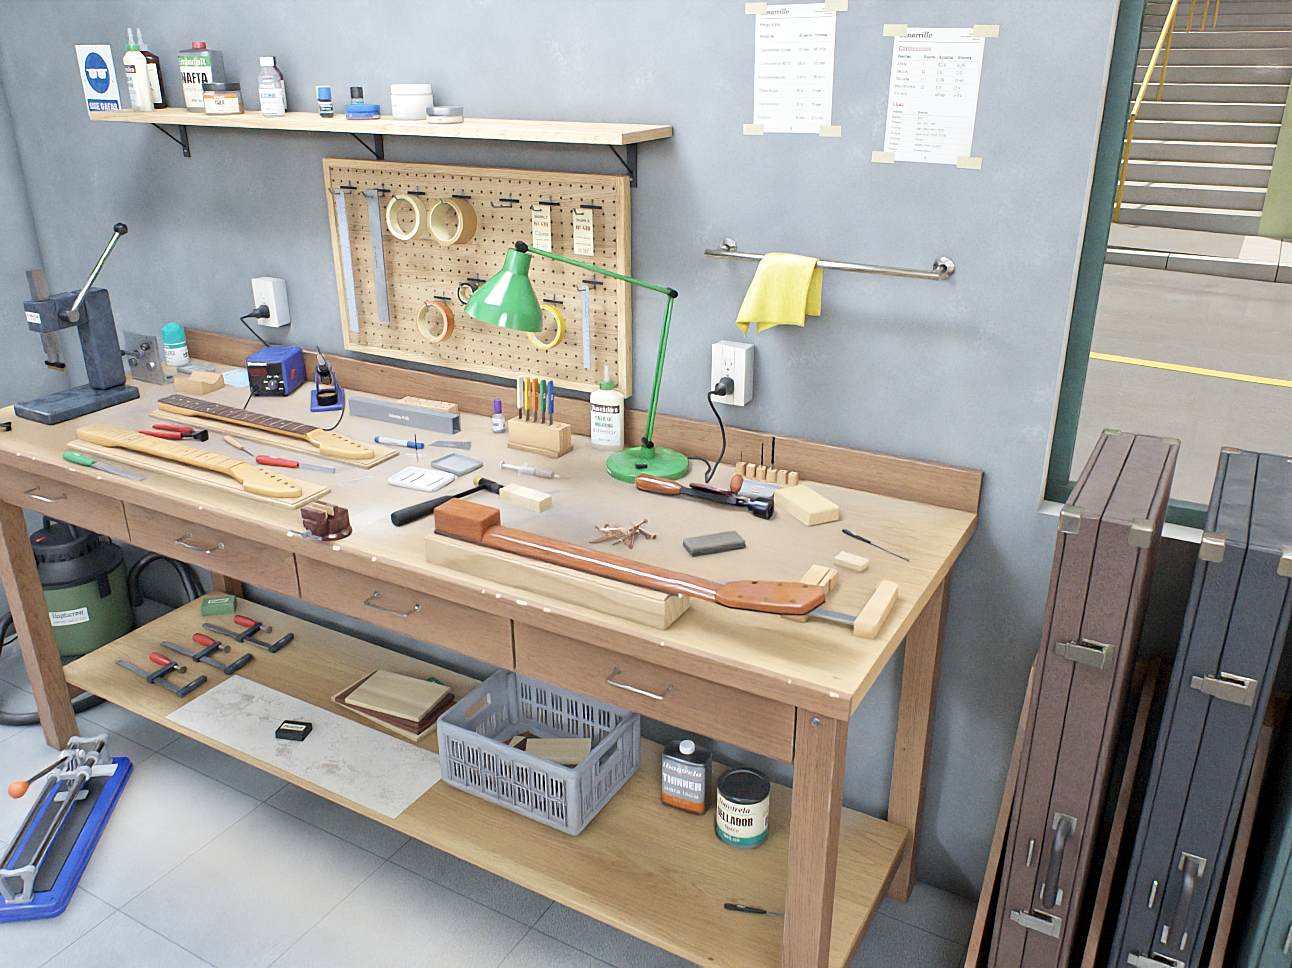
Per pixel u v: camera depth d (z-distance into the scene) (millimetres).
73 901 2307
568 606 1658
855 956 2152
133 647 2890
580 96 2101
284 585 2047
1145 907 1605
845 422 2052
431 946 2185
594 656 1695
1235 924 1823
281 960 2155
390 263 2474
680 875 2088
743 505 1969
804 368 2057
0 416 2521
